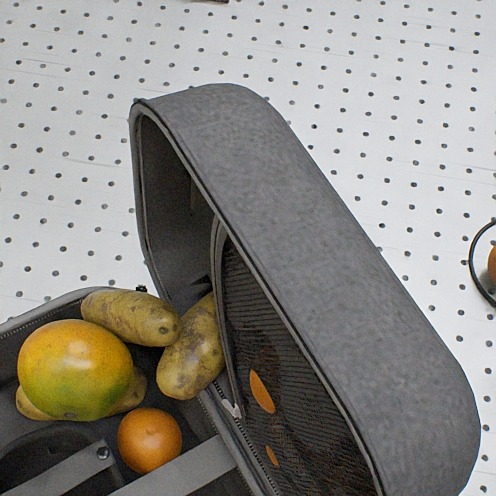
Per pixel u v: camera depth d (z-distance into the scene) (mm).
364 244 504
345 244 496
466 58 966
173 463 650
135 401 741
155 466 699
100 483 720
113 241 845
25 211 859
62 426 681
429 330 481
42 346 641
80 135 904
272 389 571
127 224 854
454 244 852
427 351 467
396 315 475
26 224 852
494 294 827
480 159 901
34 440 686
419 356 463
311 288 475
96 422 752
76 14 984
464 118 926
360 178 895
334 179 885
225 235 516
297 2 1001
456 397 462
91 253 844
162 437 697
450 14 997
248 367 610
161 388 659
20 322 698
